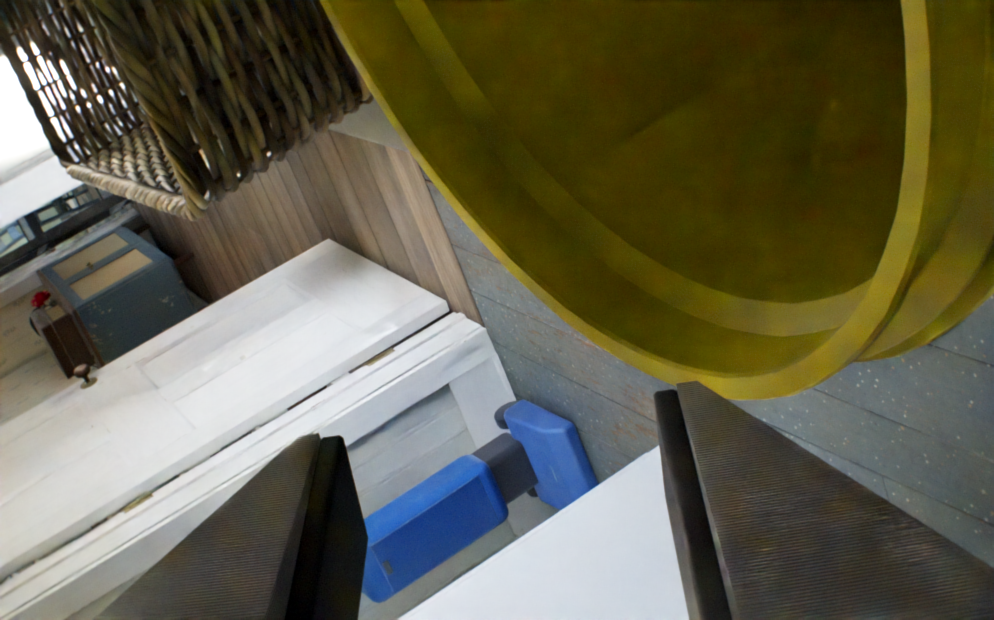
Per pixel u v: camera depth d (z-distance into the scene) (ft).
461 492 11.903
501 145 0.892
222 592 0.300
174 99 2.023
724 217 0.828
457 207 0.879
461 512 11.941
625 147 0.885
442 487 11.898
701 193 0.851
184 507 11.371
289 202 15.948
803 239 0.778
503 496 12.270
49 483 12.317
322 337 13.054
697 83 0.914
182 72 2.032
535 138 0.888
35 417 13.648
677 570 8.727
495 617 8.793
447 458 12.550
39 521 11.789
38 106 3.184
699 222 0.831
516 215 0.870
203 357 13.579
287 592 0.311
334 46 2.162
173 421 12.521
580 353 10.815
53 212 35.593
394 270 13.833
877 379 7.397
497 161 0.891
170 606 0.297
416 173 11.803
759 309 0.730
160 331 22.888
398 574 11.743
